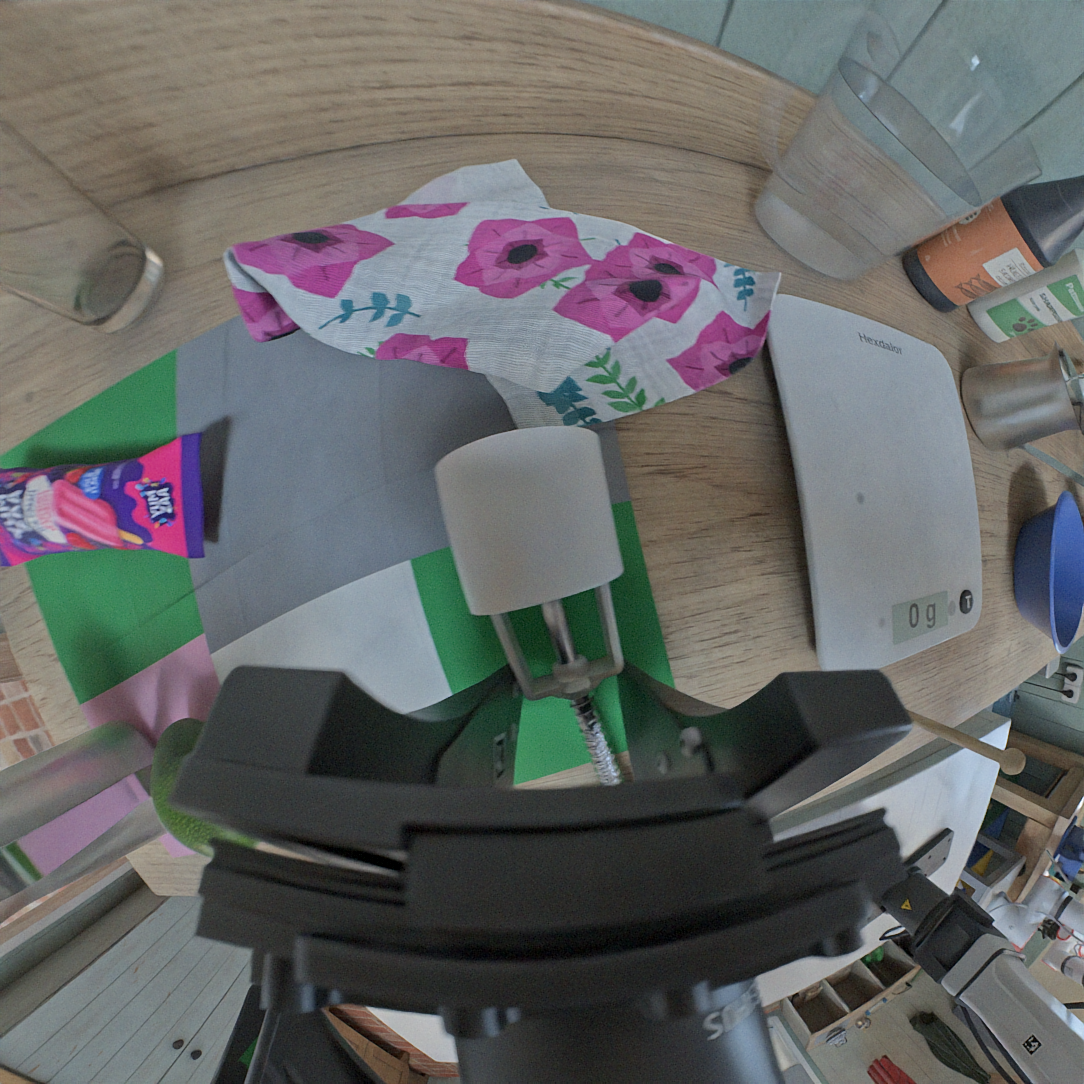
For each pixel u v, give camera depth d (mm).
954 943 213
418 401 103
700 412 149
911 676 231
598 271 106
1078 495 353
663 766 84
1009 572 269
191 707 68
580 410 127
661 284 109
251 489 74
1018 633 295
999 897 808
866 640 184
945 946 218
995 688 291
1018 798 994
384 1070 631
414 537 116
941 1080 903
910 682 232
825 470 157
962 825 379
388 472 105
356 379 87
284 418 74
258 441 70
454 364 98
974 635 257
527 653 142
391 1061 714
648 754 102
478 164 64
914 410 173
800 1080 1222
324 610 104
